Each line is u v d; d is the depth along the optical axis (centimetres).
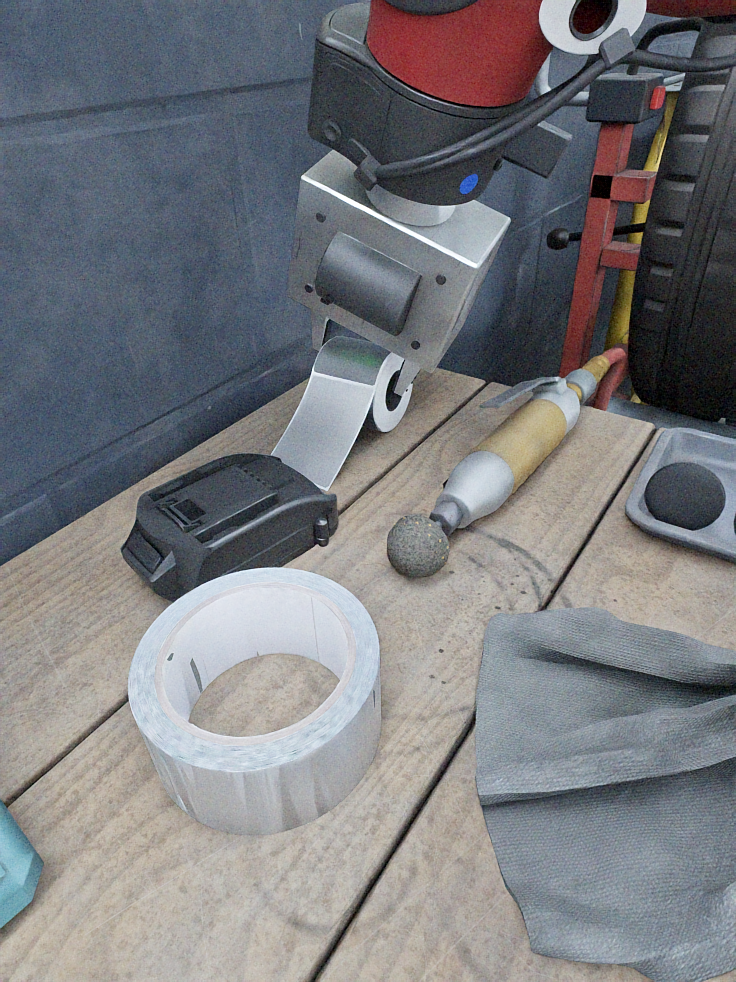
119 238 39.9
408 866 23.9
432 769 27.0
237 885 23.6
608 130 74.0
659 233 54.1
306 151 50.9
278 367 56.7
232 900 23.2
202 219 44.7
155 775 27.2
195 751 22.8
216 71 41.7
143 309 43.1
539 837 24.4
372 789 26.4
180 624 27.7
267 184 48.6
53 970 21.6
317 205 36.3
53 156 35.0
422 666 31.3
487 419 50.6
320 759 23.3
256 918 22.7
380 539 39.2
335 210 35.9
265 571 30.3
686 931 21.1
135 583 36.7
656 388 69.2
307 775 23.4
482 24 25.2
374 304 37.0
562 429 44.4
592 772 24.4
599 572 36.2
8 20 31.2
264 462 41.1
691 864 23.4
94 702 30.2
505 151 40.7
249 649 31.7
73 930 22.5
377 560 37.7
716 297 54.3
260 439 49.2
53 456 41.0
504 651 31.3
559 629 30.4
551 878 23.1
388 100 29.1
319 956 21.8
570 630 30.4
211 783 22.8
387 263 36.4
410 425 50.2
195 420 50.4
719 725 24.7
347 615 27.9
